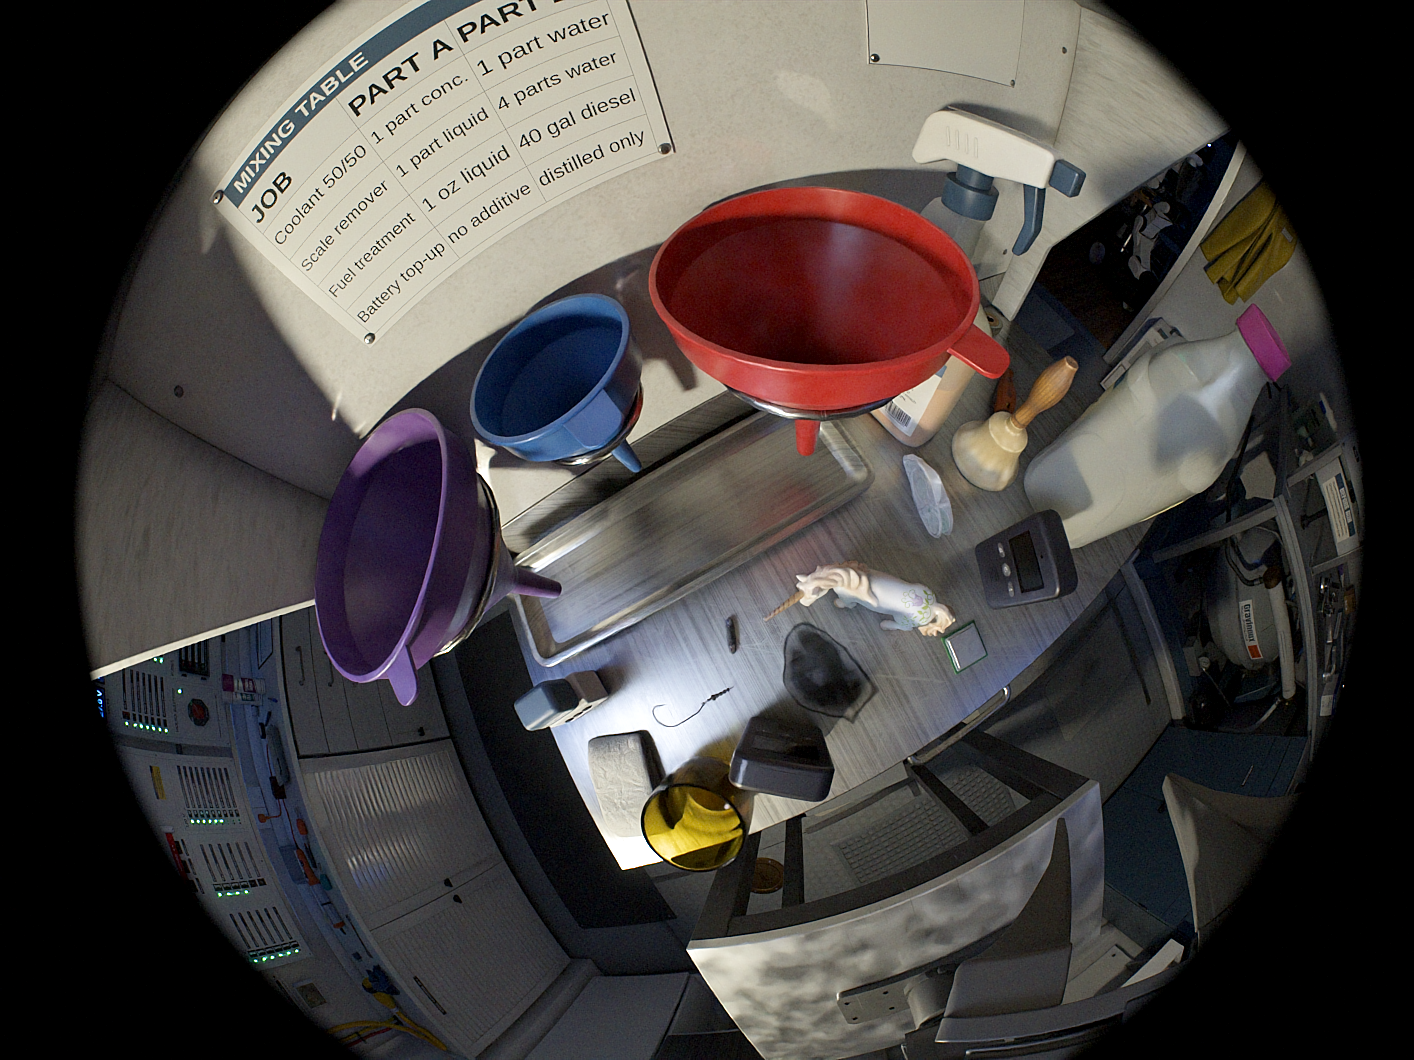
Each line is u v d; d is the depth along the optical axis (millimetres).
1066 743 840
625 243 164
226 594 75
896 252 158
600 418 130
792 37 74
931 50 74
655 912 926
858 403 129
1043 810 199
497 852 1017
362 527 178
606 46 63
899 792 955
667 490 368
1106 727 799
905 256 156
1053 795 209
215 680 405
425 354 154
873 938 178
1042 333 1338
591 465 325
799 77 98
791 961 182
